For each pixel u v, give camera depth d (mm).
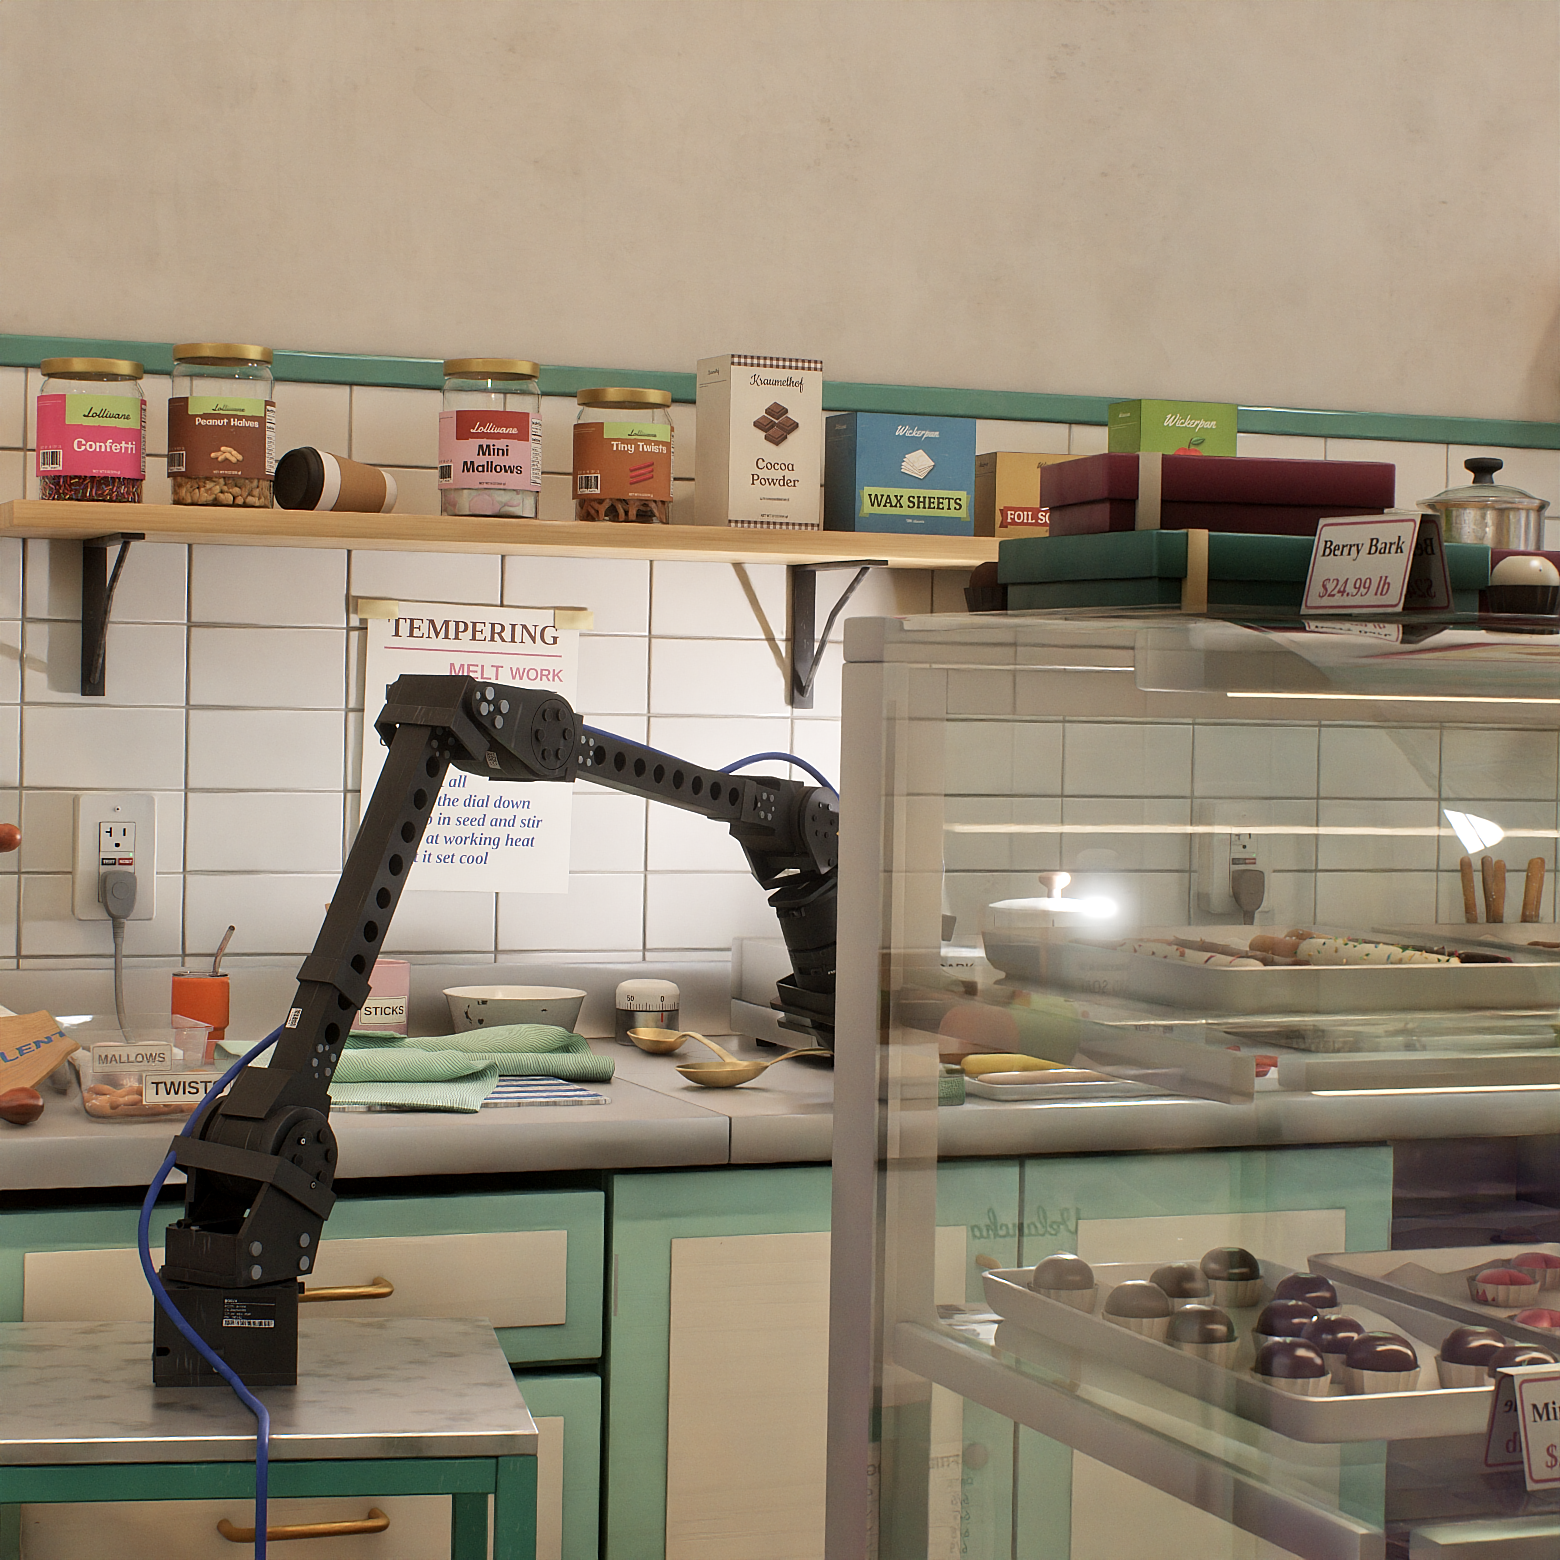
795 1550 2765
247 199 3199
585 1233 2692
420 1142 2627
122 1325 2486
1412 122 3674
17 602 3122
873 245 3441
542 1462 2681
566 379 3309
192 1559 2578
